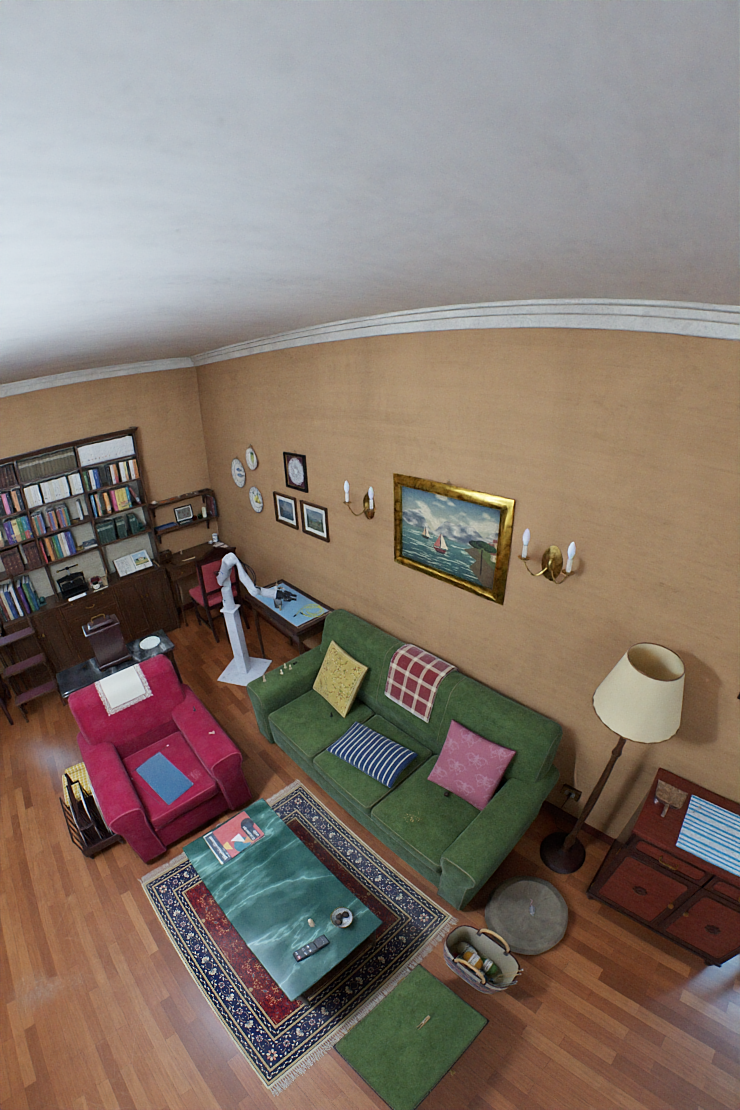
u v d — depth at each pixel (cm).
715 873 122.3
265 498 380.4
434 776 228.3
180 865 209.7
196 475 453.5
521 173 46.8
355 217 68.2
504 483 201.9
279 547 390.1
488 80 26.7
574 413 164.4
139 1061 106.9
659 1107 84.0
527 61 23.2
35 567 328.9
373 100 31.0
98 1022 118.3
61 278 73.9
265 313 181.8
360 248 89.4
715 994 119.6
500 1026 130.4
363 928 151.6
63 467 326.7
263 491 379.2
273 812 209.8
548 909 178.6
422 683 253.1
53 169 32.4
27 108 21.1
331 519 315.7
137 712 245.7
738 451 121.1
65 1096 85.3
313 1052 122.1
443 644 271.4
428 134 38.1
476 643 250.0
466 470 215.7
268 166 44.7
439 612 264.7
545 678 219.9
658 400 137.1
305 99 30.1
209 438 434.3
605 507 168.3
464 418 205.6
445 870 175.6
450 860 171.0
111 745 229.8
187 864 211.1
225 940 170.8
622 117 28.9
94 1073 97.2
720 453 126.3
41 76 18.2
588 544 179.6
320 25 19.7
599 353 147.1
